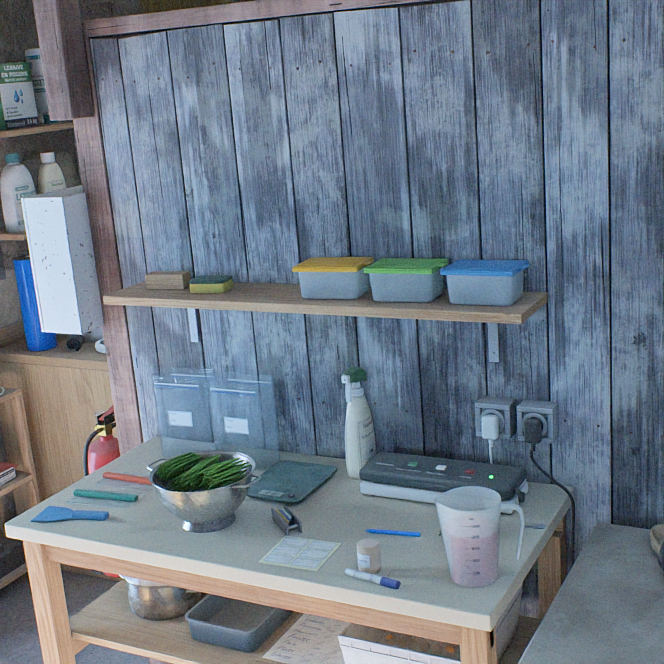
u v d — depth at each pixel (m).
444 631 1.968
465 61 2.219
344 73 2.357
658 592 1.961
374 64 2.317
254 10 2.419
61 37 2.587
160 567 2.279
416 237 2.384
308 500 2.407
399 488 2.351
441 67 2.247
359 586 1.996
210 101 2.546
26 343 3.956
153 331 2.829
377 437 2.579
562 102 2.144
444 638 1.972
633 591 1.971
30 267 3.850
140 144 2.680
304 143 2.455
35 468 4.037
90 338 3.997
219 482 2.235
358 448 2.472
